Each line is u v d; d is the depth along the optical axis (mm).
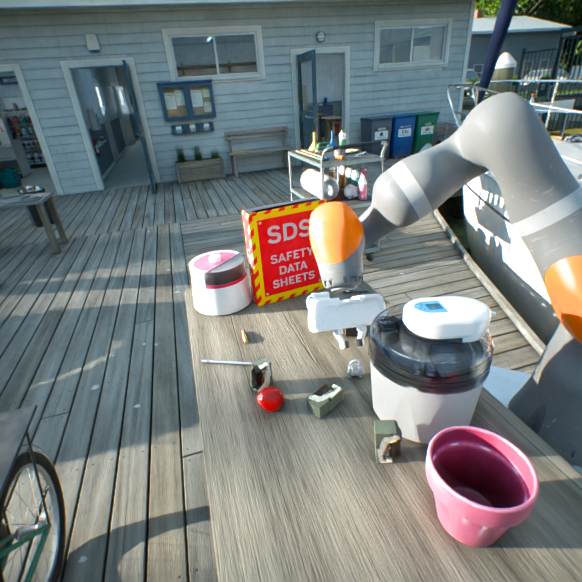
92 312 3043
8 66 6193
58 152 6913
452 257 3503
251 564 558
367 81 7937
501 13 4306
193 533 1444
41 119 6640
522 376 1108
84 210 6051
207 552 1381
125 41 6499
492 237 3650
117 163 10579
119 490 1626
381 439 662
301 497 644
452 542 566
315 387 878
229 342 1062
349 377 901
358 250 880
